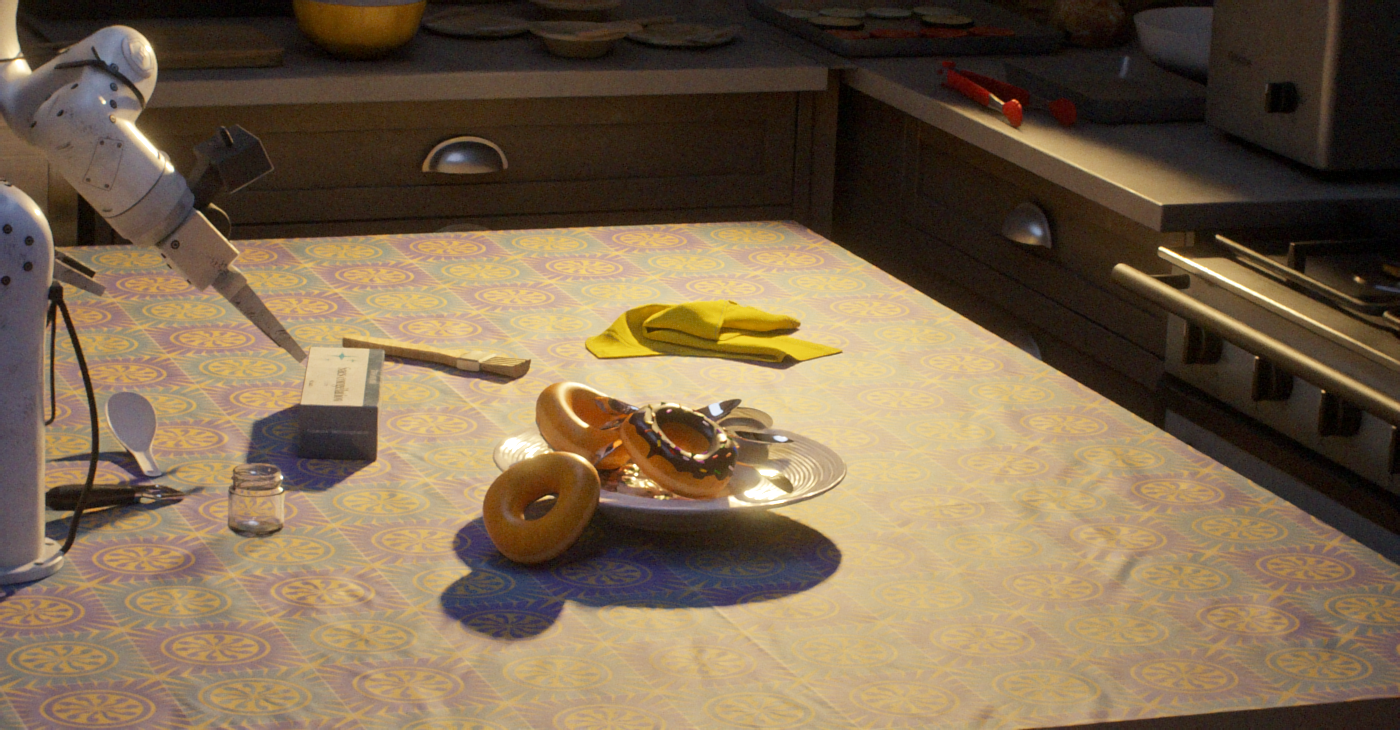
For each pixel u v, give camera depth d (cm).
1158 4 526.1
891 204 491.2
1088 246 444.3
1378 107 430.4
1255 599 338.4
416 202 477.2
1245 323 404.4
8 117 364.2
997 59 496.6
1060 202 448.4
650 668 314.1
